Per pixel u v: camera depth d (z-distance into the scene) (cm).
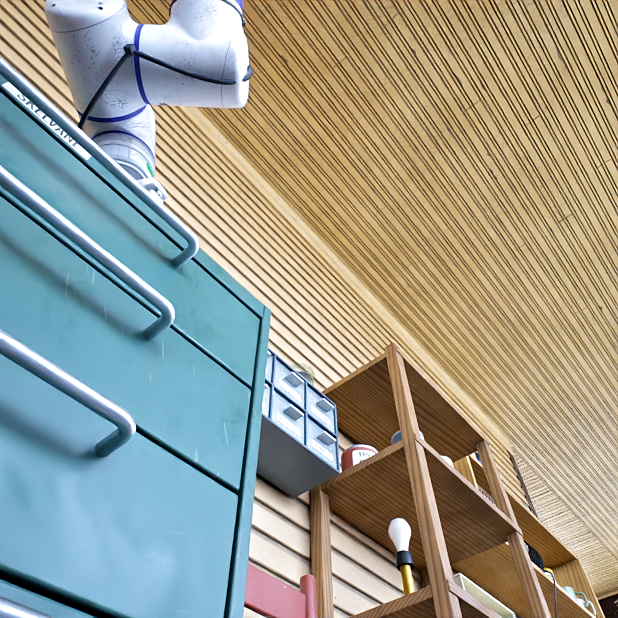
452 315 279.3
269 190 232.6
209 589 34.2
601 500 385.0
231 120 216.1
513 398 318.5
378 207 241.0
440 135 221.5
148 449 36.5
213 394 45.8
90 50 64.1
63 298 37.9
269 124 218.3
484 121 218.2
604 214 245.5
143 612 29.7
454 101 213.2
